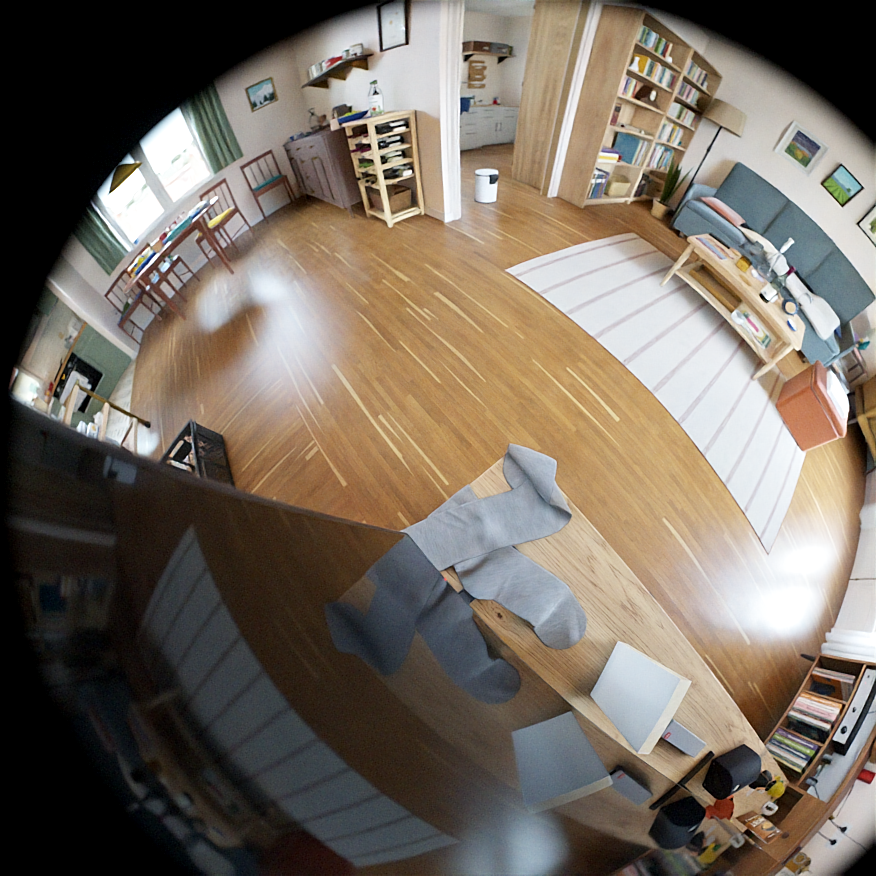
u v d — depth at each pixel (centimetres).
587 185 130.8
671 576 100.5
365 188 115.3
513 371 111.9
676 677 25.4
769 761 35.5
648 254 144.4
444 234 131.3
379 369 107.7
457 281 121.4
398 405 105.1
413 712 8.4
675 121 71.0
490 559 42.3
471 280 122.2
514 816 6.0
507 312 118.7
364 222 133.7
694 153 100.9
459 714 10.9
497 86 106.6
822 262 88.7
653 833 8.5
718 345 130.1
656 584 99.4
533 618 39.5
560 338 117.7
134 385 93.1
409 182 116.0
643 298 130.5
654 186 154.8
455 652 17.6
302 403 102.2
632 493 105.7
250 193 100.9
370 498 97.3
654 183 151.0
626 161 117.2
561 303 122.5
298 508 12.8
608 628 42.4
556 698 29.5
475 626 28.6
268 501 10.2
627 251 141.8
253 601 5.8
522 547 44.0
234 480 92.6
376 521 95.9
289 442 98.4
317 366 106.2
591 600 43.2
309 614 7.9
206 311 111.0
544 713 20.8
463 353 111.9
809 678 78.5
